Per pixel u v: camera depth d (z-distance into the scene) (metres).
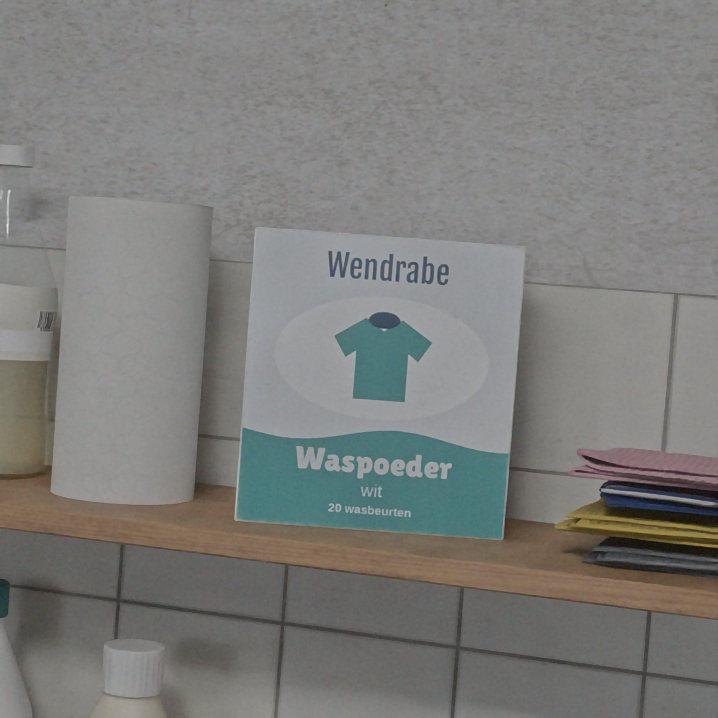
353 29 1.356
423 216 1.342
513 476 1.325
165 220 1.241
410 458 1.201
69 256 1.264
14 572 1.458
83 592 1.439
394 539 1.173
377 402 1.199
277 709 1.389
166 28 1.404
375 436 1.200
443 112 1.335
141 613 1.423
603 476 1.140
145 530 1.169
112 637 1.432
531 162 1.315
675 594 1.061
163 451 1.255
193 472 1.291
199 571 1.407
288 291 1.196
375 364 1.198
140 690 1.291
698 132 1.276
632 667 1.300
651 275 1.289
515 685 1.328
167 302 1.246
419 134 1.341
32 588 1.454
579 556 1.157
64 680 1.447
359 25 1.354
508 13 1.318
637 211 1.291
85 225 1.247
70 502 1.236
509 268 1.194
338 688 1.372
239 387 1.392
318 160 1.367
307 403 1.200
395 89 1.346
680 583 1.077
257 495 1.203
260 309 1.197
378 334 1.197
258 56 1.380
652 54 1.285
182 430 1.267
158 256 1.240
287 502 1.203
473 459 1.201
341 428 1.200
